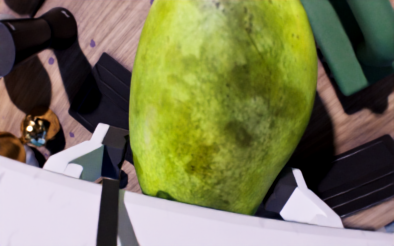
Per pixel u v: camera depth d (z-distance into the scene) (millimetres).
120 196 88
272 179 124
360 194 201
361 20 129
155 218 84
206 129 100
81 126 291
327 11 169
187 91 96
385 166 207
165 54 97
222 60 91
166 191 119
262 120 100
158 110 103
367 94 226
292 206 133
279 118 101
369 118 235
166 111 102
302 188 131
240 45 89
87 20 241
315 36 180
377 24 123
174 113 101
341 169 237
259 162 109
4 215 68
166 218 86
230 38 89
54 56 262
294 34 93
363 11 124
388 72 177
